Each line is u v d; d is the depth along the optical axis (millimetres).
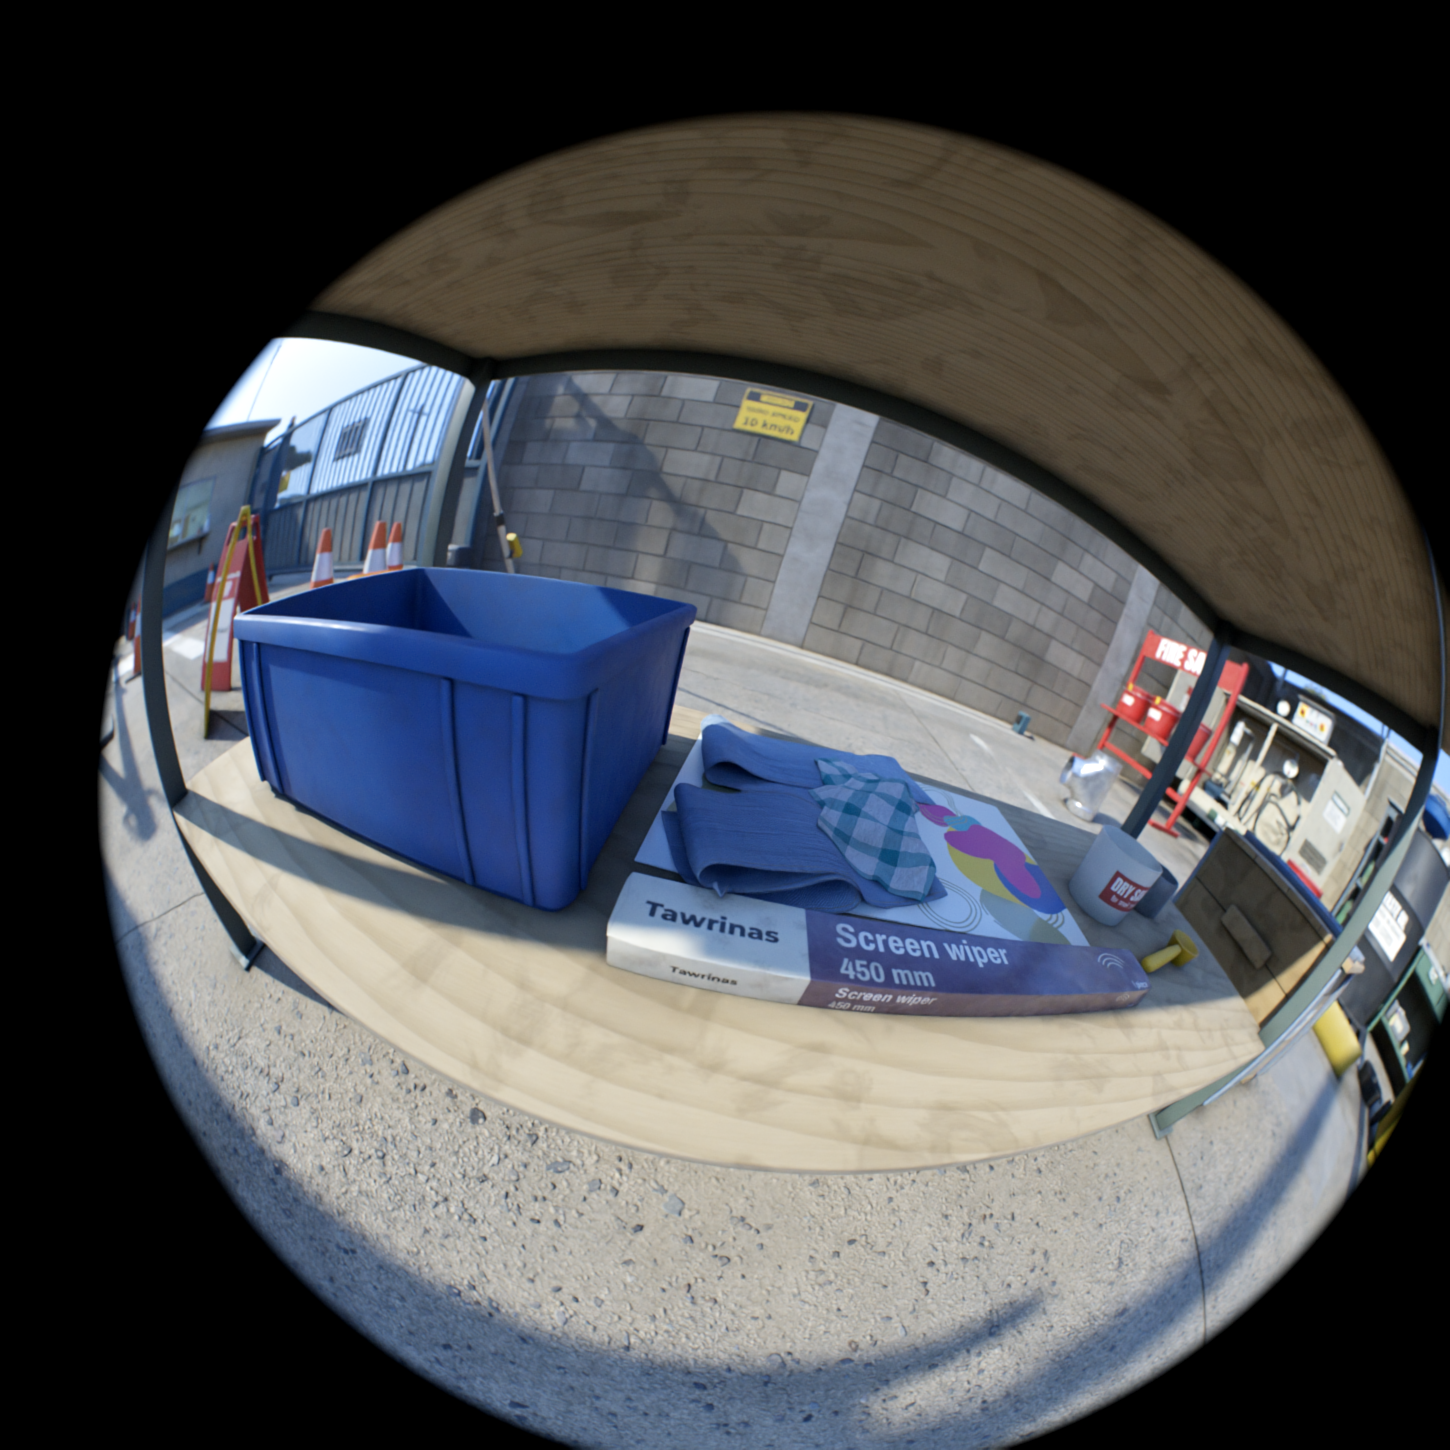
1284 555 181
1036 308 123
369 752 173
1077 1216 257
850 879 317
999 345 197
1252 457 111
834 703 1841
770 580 2650
